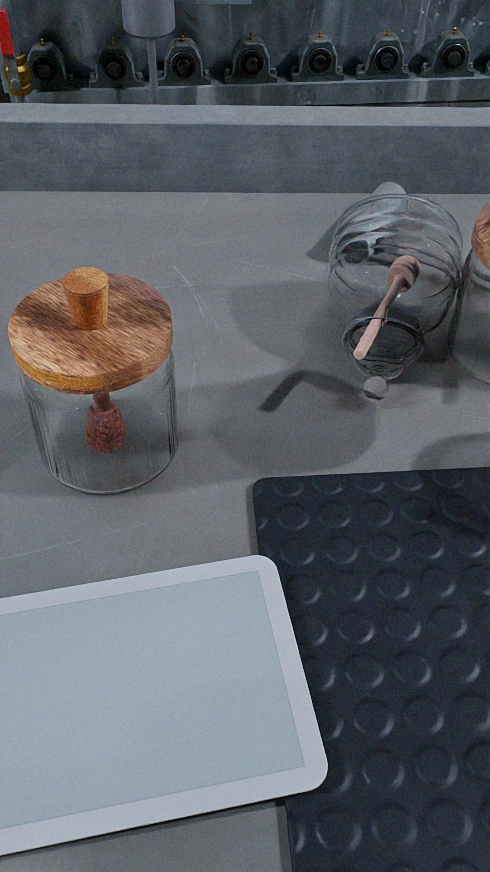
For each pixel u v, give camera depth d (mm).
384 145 747
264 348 625
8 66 1386
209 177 766
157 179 767
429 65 1536
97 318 461
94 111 736
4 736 408
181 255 706
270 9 1471
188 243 719
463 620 461
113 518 511
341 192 781
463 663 443
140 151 746
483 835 383
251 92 1523
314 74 1517
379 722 420
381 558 489
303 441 559
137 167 757
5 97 2469
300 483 528
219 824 389
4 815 383
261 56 1480
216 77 1539
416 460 550
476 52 1558
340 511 513
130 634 446
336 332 640
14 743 406
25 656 438
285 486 526
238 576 470
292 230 736
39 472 536
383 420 575
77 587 466
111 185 770
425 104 1571
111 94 1505
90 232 728
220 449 553
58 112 733
